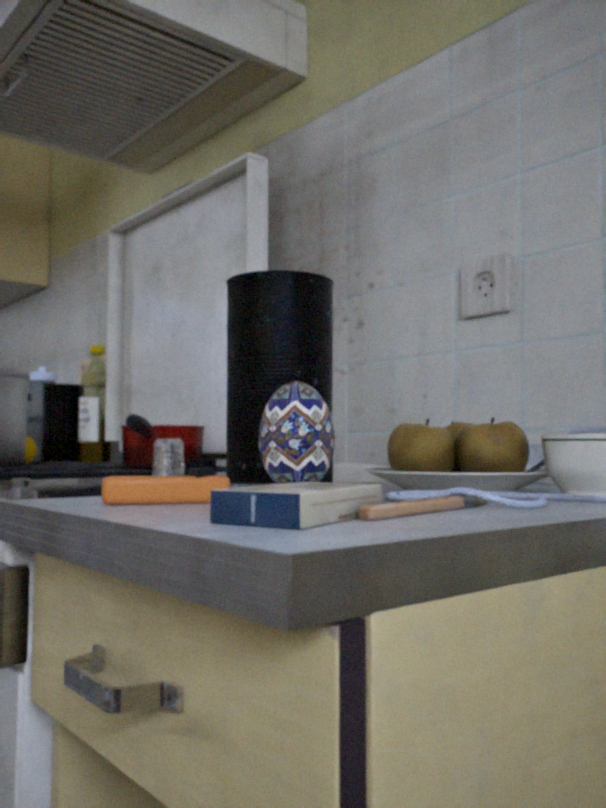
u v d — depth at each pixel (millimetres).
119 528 427
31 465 1381
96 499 622
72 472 1021
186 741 417
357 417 1157
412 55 1096
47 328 2245
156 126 1487
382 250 1129
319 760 328
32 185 2227
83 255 2048
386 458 1105
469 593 380
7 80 1295
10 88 1268
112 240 1658
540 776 412
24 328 2410
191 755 412
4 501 595
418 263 1070
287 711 347
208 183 1359
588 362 857
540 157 918
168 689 427
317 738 330
